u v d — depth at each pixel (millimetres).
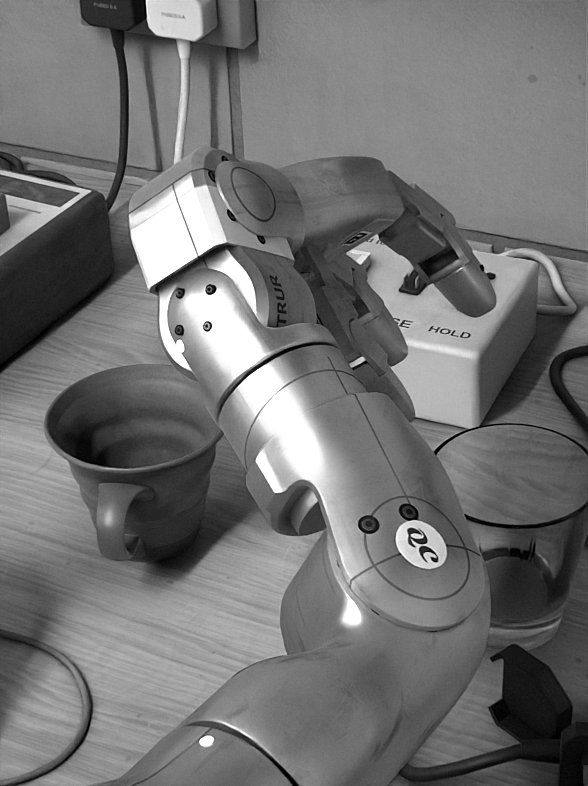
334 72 1245
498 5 1156
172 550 947
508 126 1202
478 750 817
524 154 1208
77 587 934
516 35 1162
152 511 917
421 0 1181
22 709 854
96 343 1157
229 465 1028
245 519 981
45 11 1339
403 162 1259
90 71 1350
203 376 659
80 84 1362
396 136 1250
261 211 686
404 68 1216
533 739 818
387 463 619
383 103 1240
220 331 653
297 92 1270
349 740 537
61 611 918
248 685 544
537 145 1200
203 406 953
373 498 607
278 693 539
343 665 558
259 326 650
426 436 1046
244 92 1292
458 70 1197
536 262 1229
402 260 1116
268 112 1292
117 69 1336
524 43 1162
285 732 527
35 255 1132
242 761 513
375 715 549
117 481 897
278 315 662
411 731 566
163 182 685
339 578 590
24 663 883
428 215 803
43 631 904
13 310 1125
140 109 1347
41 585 937
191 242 668
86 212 1176
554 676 794
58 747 830
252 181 690
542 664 796
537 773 802
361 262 1097
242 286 661
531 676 790
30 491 1013
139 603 921
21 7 1347
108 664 880
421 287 1079
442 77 1206
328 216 738
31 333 1150
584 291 1190
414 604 587
